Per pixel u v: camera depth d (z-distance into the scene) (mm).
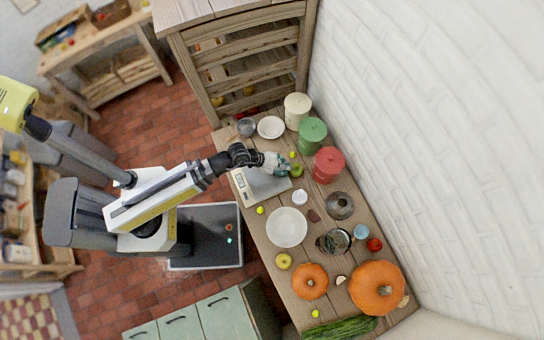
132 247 736
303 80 1032
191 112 2054
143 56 1932
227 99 1078
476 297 564
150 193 648
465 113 403
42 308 1336
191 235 1512
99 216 660
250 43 747
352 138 910
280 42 803
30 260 1031
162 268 1655
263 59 963
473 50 320
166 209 715
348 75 727
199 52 678
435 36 374
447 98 425
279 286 895
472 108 380
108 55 1761
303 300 891
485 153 396
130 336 900
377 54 553
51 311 1354
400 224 841
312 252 948
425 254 753
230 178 991
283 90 1106
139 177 809
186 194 706
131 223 647
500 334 497
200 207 1584
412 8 385
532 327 385
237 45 728
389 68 540
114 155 1793
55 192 543
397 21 436
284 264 866
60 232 515
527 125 291
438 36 369
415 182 655
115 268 1589
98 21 1124
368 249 951
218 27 589
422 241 746
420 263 808
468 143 425
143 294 1574
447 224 590
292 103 949
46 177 1434
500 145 356
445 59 382
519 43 242
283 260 874
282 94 1133
